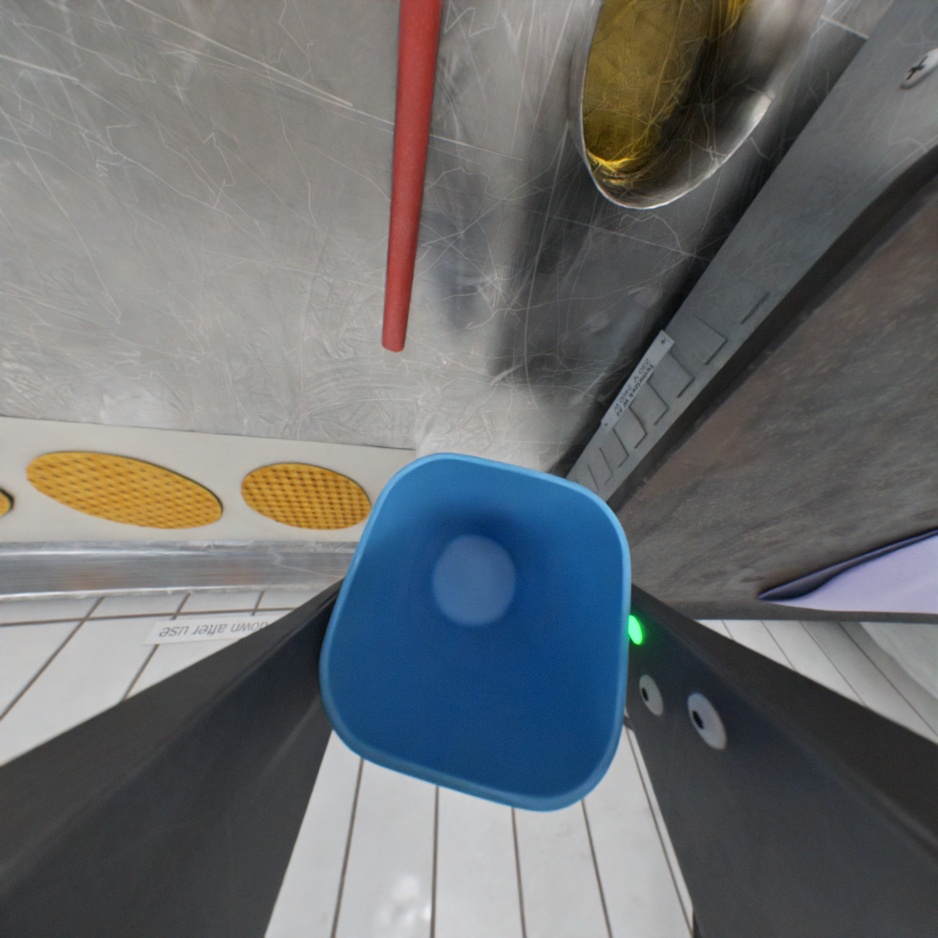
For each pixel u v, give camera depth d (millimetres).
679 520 136
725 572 191
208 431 254
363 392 236
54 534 344
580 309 200
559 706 76
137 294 180
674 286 194
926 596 206
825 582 209
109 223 158
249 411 242
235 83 129
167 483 291
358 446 277
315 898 265
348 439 271
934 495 132
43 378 214
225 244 164
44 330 192
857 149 121
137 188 149
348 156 143
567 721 71
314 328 198
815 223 129
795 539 159
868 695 475
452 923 270
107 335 195
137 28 121
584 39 102
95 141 139
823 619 259
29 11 120
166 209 154
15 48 125
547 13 121
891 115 115
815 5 94
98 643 339
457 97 133
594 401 258
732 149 111
